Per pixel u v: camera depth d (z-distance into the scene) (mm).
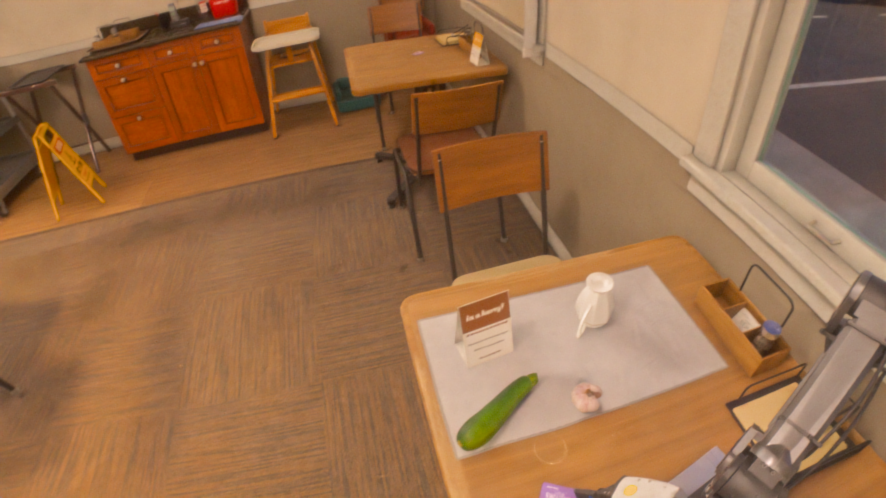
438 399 841
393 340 1890
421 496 1390
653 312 971
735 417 758
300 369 1790
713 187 1027
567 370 875
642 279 1050
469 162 1392
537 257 1556
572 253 2067
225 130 3327
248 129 3465
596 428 778
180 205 2764
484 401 834
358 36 3632
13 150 3286
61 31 2893
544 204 1506
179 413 1627
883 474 645
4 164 3112
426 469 1462
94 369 1783
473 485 713
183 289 2167
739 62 892
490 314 853
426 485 1419
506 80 2418
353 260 2280
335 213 2592
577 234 1973
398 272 2200
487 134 2997
